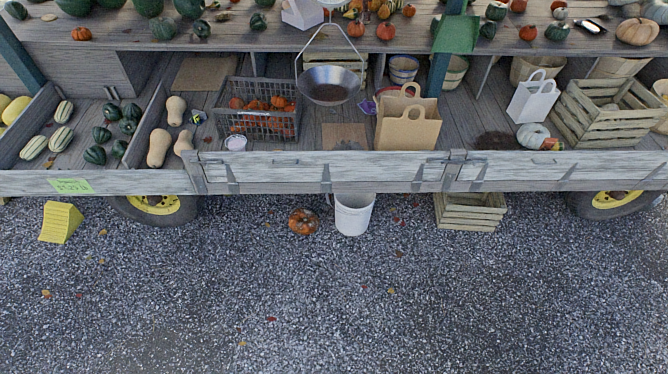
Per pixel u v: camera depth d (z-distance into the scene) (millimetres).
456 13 2041
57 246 2588
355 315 2357
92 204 2842
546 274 2605
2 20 2027
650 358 2261
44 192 2008
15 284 2398
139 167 2066
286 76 2725
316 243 2703
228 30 2375
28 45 2161
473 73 2652
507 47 2383
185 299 2379
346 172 1999
